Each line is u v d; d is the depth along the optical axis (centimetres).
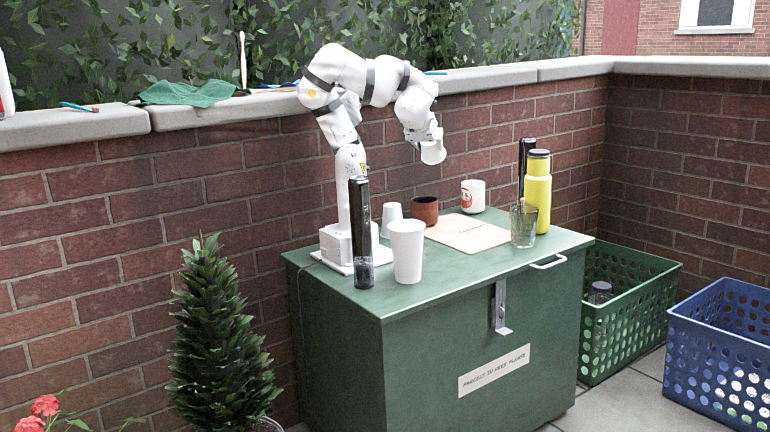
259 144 152.6
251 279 160.3
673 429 171.0
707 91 202.4
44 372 134.6
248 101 145.8
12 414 132.7
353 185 127.9
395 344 128.7
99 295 137.9
